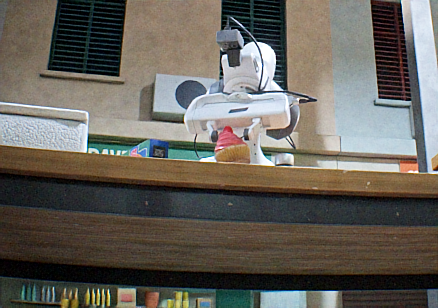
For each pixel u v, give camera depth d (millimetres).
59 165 798
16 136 1230
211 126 1266
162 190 838
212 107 1304
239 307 1871
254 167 859
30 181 801
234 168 852
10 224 1086
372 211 894
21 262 1471
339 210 884
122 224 1063
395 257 1411
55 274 1479
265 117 1263
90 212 806
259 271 1562
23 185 796
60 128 1261
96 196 814
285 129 1449
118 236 1159
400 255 1388
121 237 1167
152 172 824
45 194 799
